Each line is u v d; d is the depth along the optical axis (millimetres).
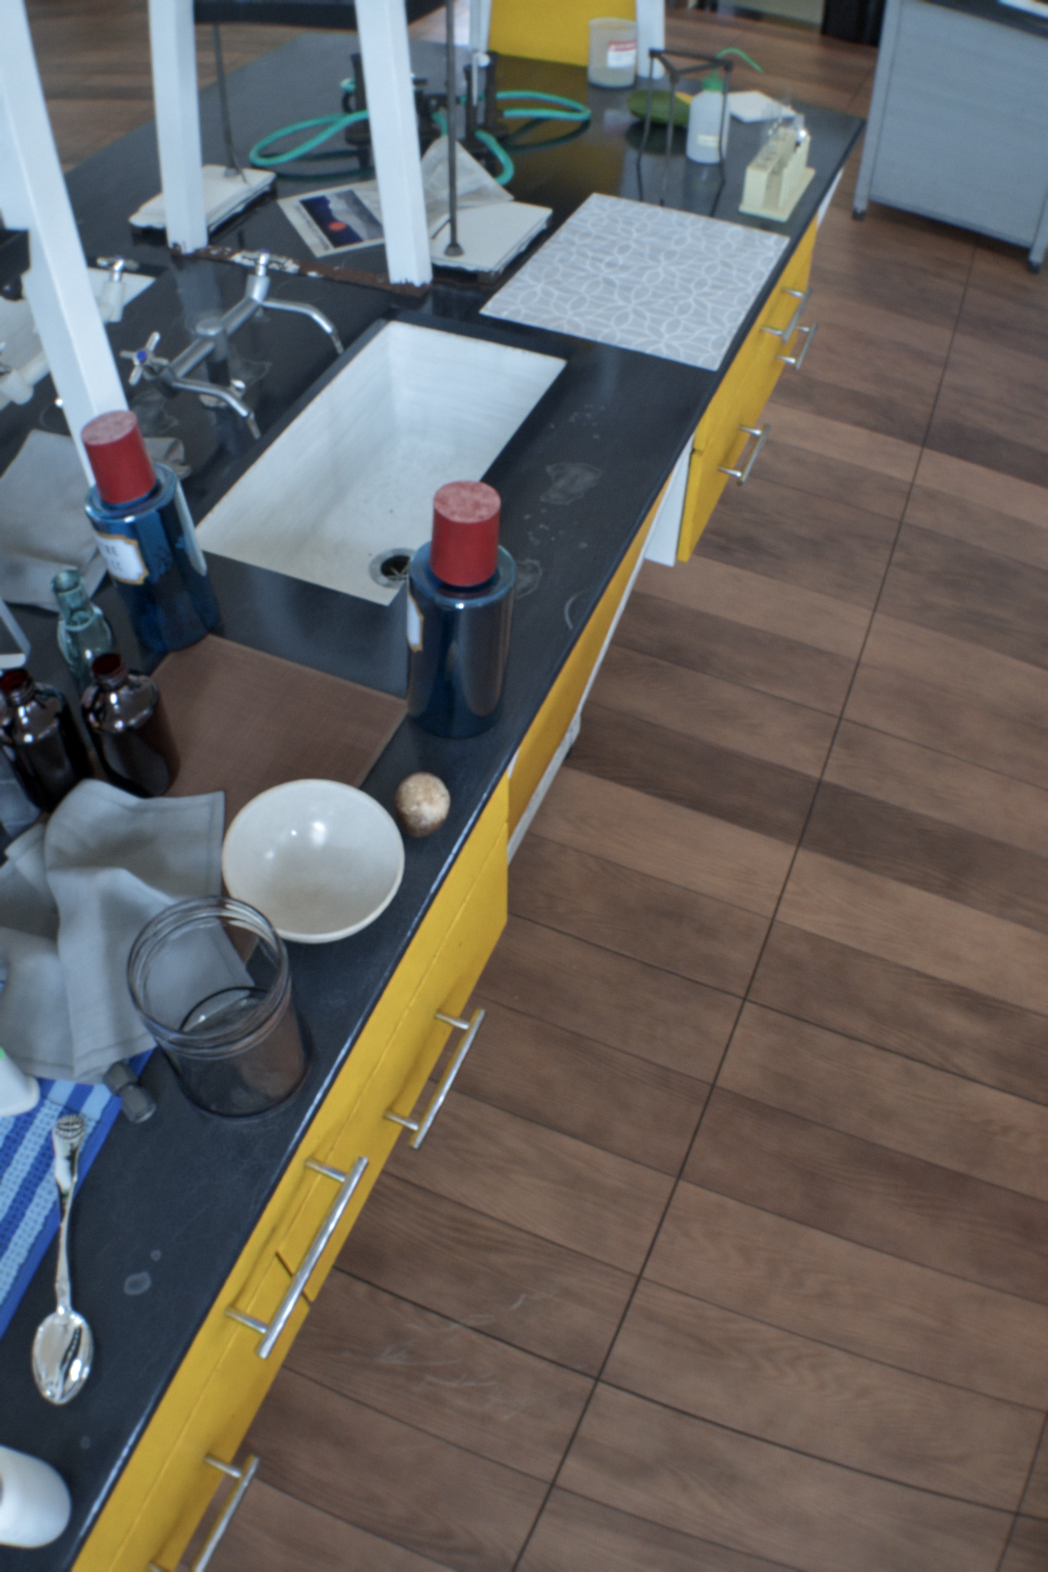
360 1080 947
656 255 1488
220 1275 723
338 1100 907
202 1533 1276
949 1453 1342
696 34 4413
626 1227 1539
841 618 2227
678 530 1604
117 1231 733
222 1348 825
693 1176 1582
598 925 1819
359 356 1369
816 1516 1301
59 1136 763
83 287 869
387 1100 1051
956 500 2460
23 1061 786
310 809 887
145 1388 672
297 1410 1381
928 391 2715
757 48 4332
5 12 661
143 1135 775
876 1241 1523
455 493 835
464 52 2017
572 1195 1565
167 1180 757
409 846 921
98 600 1081
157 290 1433
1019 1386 1391
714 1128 1624
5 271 802
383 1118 1058
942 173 3042
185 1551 1259
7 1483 541
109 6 4959
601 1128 1624
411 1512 1308
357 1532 1289
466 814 941
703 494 1575
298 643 1048
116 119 3806
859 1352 1431
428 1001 1073
